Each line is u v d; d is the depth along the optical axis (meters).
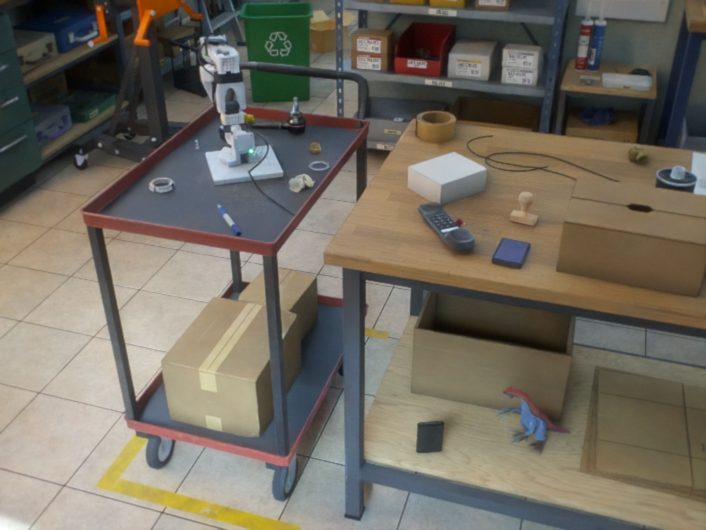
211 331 2.085
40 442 2.286
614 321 1.513
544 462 1.943
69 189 3.652
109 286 1.834
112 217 1.701
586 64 3.492
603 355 2.293
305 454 2.240
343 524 2.033
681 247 1.417
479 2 3.305
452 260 1.570
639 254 1.453
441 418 2.075
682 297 1.457
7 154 3.408
